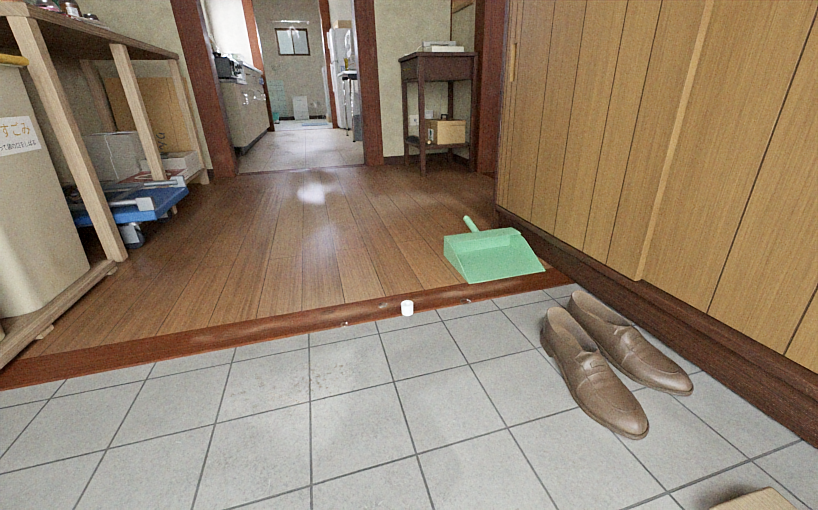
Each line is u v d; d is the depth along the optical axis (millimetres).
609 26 724
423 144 2132
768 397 554
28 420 591
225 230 1400
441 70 2011
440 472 493
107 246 1122
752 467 489
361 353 724
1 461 524
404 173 2316
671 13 602
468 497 462
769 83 505
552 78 910
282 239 1297
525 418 571
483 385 637
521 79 1040
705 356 641
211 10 4626
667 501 451
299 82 7656
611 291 836
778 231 518
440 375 662
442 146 2181
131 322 834
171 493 476
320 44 7499
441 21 2355
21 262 787
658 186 668
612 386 575
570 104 861
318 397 621
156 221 1488
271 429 563
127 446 542
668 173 661
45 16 935
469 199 1719
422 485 477
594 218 835
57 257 896
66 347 755
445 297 902
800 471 482
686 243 653
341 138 4284
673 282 688
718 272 606
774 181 515
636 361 638
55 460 524
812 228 482
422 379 654
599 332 704
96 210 1077
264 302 901
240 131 3119
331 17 5026
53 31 1074
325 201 1749
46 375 679
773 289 534
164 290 971
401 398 614
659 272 714
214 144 2248
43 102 949
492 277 989
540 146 996
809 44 461
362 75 2337
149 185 1434
